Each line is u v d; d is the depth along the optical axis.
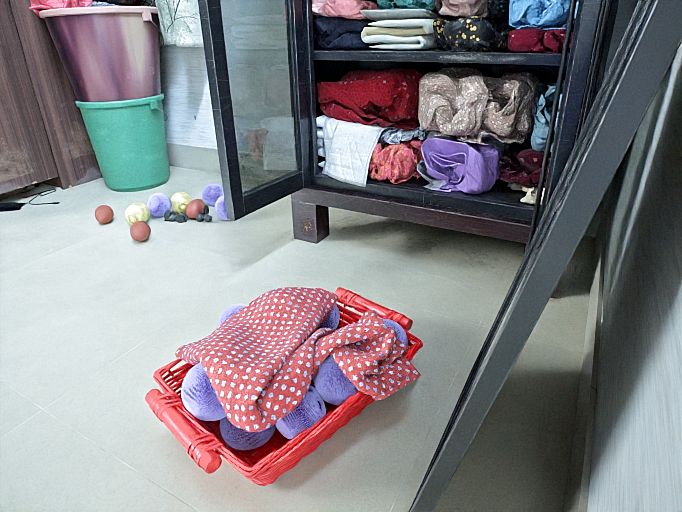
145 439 0.700
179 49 1.839
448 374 0.821
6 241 1.396
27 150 1.694
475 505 0.591
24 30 1.595
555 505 0.587
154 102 1.702
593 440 0.543
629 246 0.637
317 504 0.598
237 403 0.569
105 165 1.750
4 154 1.623
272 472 0.568
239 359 0.619
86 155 1.911
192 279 1.155
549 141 0.672
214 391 0.599
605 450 0.453
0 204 1.655
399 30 1.041
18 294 1.103
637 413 0.360
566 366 0.831
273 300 0.759
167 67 1.912
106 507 0.596
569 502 0.548
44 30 1.654
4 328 0.973
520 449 0.669
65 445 0.689
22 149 1.677
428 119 1.106
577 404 0.743
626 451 0.364
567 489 0.598
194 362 0.651
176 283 1.138
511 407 0.745
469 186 1.081
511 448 0.671
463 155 1.078
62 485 0.626
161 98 1.755
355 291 1.087
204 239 1.376
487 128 1.107
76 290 1.116
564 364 0.836
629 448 0.357
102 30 1.482
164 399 0.623
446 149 1.118
